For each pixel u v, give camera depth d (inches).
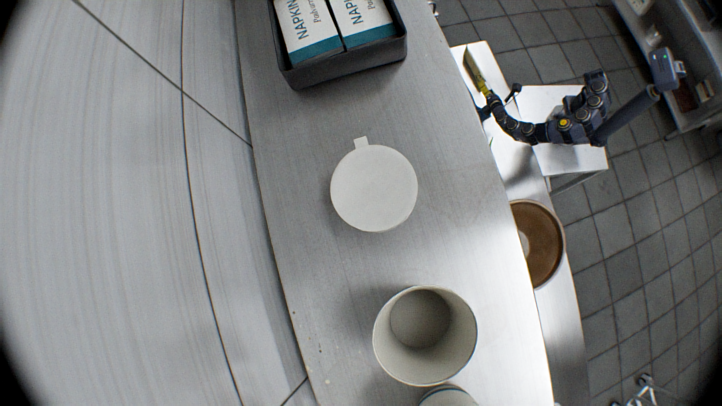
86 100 6.07
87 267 5.23
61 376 3.52
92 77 6.34
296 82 15.94
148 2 9.34
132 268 6.70
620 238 73.25
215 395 7.98
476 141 15.45
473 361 13.66
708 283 65.66
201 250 10.22
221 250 11.59
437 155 15.51
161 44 10.14
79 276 4.92
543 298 41.77
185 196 10.13
